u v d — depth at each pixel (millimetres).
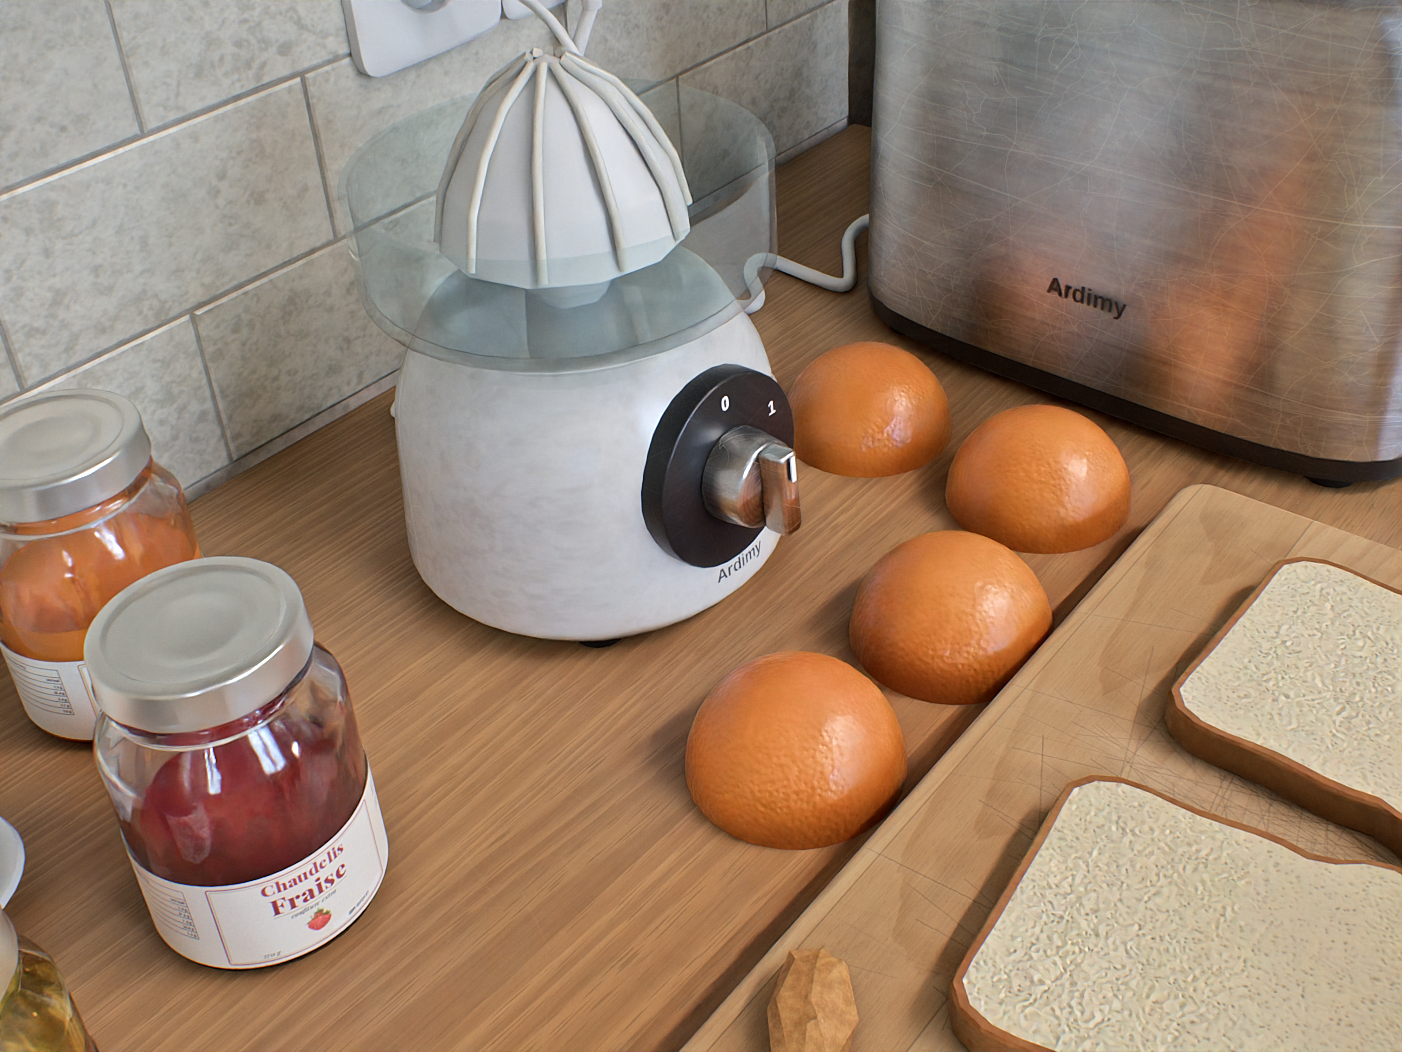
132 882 501
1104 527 612
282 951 463
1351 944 416
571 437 531
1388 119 548
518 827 511
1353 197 565
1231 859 441
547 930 477
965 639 540
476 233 523
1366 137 553
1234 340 618
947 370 723
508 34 727
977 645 540
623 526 544
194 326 651
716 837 503
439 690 566
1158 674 521
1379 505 624
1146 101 597
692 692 558
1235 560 567
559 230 515
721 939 471
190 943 462
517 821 513
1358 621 518
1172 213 610
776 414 570
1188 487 604
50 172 580
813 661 517
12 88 558
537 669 572
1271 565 564
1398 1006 400
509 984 462
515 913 483
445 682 569
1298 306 596
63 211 588
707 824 508
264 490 674
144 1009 462
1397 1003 401
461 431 542
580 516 540
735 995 429
